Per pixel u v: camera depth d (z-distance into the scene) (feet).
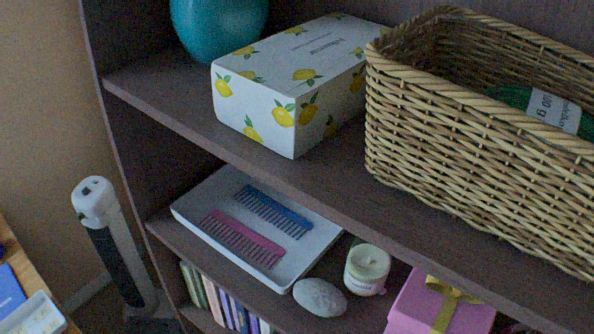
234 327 2.903
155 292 5.207
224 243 2.249
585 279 0.917
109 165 5.058
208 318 2.979
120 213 4.130
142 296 4.907
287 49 1.403
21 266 3.101
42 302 2.840
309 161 1.291
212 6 1.500
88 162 4.729
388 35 1.074
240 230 2.316
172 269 2.782
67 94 4.085
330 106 1.316
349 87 1.365
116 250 4.238
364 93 1.483
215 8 1.507
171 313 5.466
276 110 1.208
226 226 2.335
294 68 1.287
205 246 2.237
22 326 2.611
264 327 2.359
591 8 1.163
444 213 1.135
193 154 2.500
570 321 0.833
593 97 1.206
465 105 0.880
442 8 1.358
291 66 1.298
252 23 1.629
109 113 1.831
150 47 1.877
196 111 1.489
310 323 1.897
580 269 0.895
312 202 1.176
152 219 2.364
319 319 1.917
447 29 1.433
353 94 1.412
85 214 3.744
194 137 1.408
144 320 4.321
